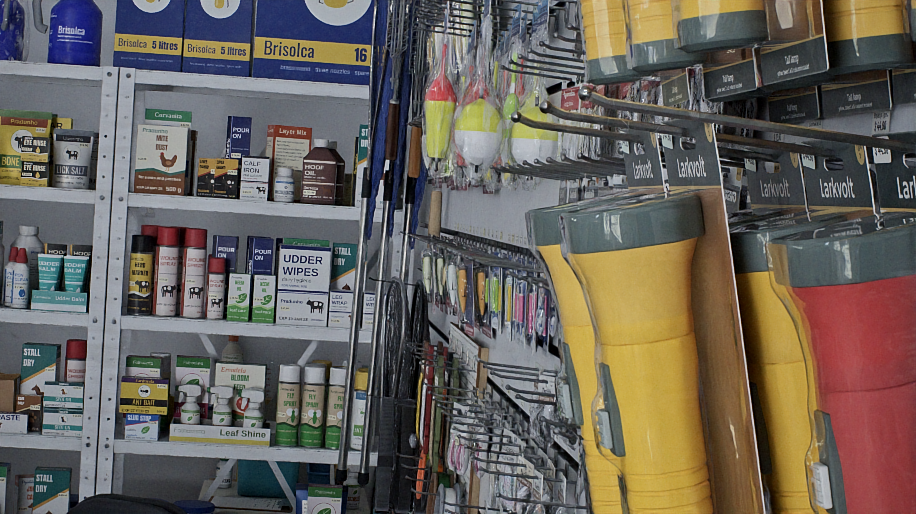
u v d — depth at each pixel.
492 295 2.417
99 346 4.059
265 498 4.705
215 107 5.516
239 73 4.101
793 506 0.806
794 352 0.795
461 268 2.592
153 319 4.072
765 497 0.909
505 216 2.567
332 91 4.093
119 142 4.044
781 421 0.803
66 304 4.055
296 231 5.559
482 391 2.592
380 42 3.935
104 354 4.061
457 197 3.346
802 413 0.798
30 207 5.469
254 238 4.182
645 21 0.922
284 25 4.097
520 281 2.148
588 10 1.045
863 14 0.795
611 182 1.547
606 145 1.710
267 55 4.095
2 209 5.460
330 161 4.123
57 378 4.232
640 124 0.804
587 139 1.748
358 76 4.121
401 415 3.296
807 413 0.798
